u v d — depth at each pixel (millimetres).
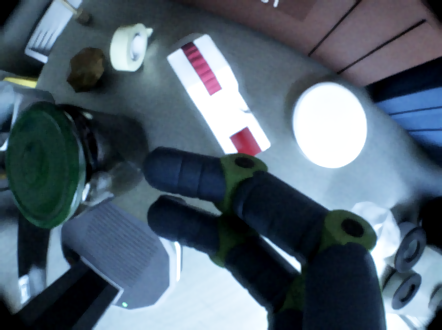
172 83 261
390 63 160
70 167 117
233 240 68
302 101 244
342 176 265
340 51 197
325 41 194
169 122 265
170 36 257
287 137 263
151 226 73
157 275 928
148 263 923
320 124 245
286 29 213
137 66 249
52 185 120
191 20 254
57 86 264
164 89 262
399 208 266
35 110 115
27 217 122
